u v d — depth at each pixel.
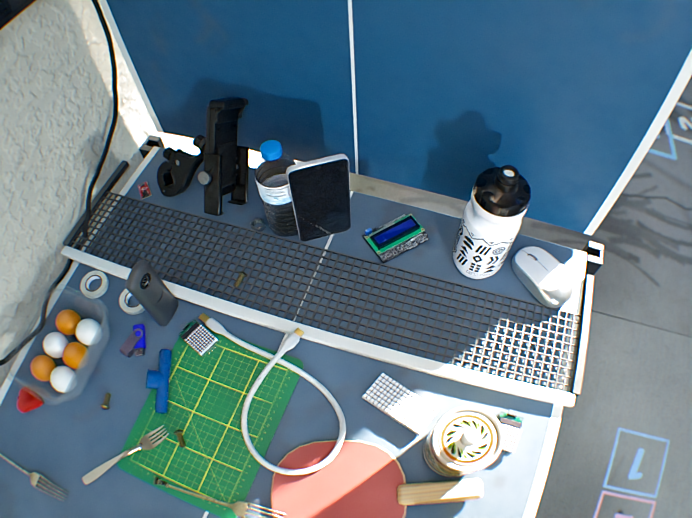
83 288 0.693
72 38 0.609
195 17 0.583
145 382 0.620
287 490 0.533
